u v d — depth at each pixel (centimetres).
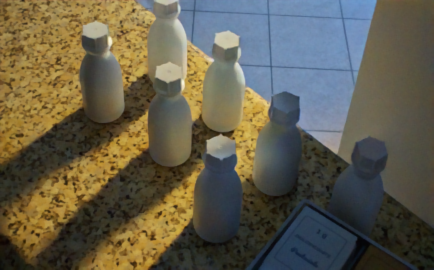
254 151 58.4
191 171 56.5
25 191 54.3
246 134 59.8
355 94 74.9
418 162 72.4
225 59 54.3
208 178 47.6
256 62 235.2
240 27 248.6
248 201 54.6
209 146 46.1
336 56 239.4
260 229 52.7
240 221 53.2
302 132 60.5
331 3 261.5
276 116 49.5
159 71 51.2
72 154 57.3
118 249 50.9
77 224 52.3
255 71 232.0
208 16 252.4
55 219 52.6
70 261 50.0
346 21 253.9
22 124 59.4
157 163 57.0
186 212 53.6
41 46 66.9
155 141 54.7
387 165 76.6
